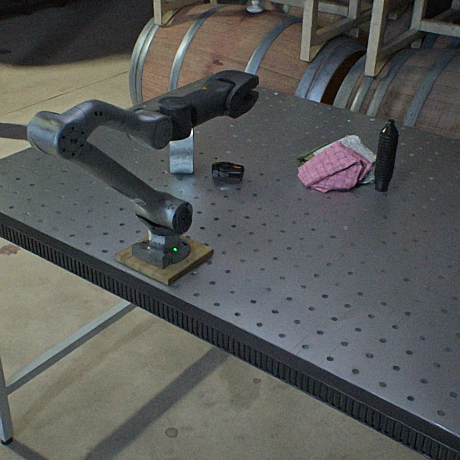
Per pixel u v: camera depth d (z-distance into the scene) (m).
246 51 2.836
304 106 2.319
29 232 1.627
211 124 2.176
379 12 2.480
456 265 1.550
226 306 1.404
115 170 1.293
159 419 2.372
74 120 1.159
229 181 1.859
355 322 1.372
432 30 2.758
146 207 1.416
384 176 1.797
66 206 1.726
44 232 1.626
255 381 2.532
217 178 1.872
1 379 2.151
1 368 2.136
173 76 2.992
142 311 2.856
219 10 3.042
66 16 6.450
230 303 1.413
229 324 1.362
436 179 1.896
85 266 1.531
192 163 1.822
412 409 1.184
